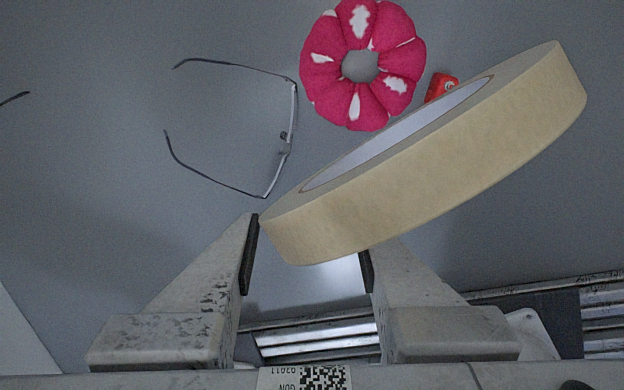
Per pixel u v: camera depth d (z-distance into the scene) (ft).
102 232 1.457
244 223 0.381
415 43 0.938
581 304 1.155
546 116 0.262
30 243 1.540
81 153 1.336
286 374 0.189
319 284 1.385
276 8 1.052
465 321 0.241
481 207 1.175
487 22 0.983
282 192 1.267
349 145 1.168
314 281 1.384
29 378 0.187
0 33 1.213
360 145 0.574
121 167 1.331
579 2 0.935
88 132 1.299
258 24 1.076
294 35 1.072
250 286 1.440
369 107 0.998
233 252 0.330
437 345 0.226
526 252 1.207
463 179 0.251
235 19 1.081
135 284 1.532
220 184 1.293
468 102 0.286
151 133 1.262
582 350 1.174
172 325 0.237
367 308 1.372
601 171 1.077
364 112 1.007
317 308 1.429
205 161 1.269
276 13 1.057
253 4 1.058
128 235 1.442
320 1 1.028
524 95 0.257
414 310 0.249
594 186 1.096
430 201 0.256
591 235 1.152
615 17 0.935
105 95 1.236
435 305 0.265
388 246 0.339
